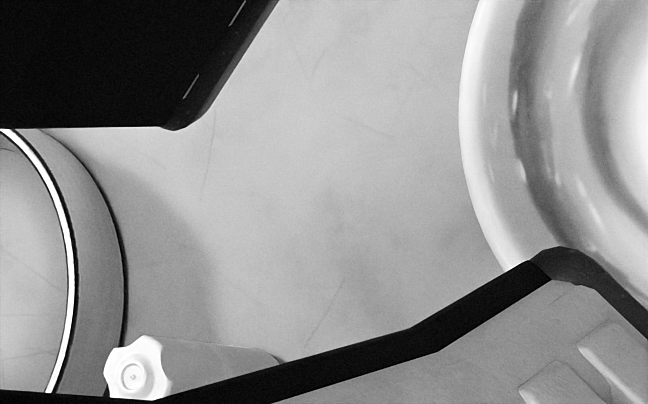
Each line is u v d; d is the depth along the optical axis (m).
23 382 0.300
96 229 0.286
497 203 0.231
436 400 0.093
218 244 0.282
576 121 0.240
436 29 0.267
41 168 0.284
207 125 0.288
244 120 0.284
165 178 0.291
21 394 0.076
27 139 0.288
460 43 0.265
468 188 0.234
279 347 0.272
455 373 0.097
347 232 0.269
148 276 0.289
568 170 0.238
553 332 0.108
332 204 0.272
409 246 0.263
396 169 0.267
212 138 0.287
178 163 0.290
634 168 0.236
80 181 0.291
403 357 0.097
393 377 0.093
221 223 0.283
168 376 0.238
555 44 0.241
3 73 0.119
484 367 0.099
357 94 0.273
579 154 0.239
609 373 0.107
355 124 0.272
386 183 0.267
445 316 0.104
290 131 0.279
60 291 0.299
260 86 0.284
